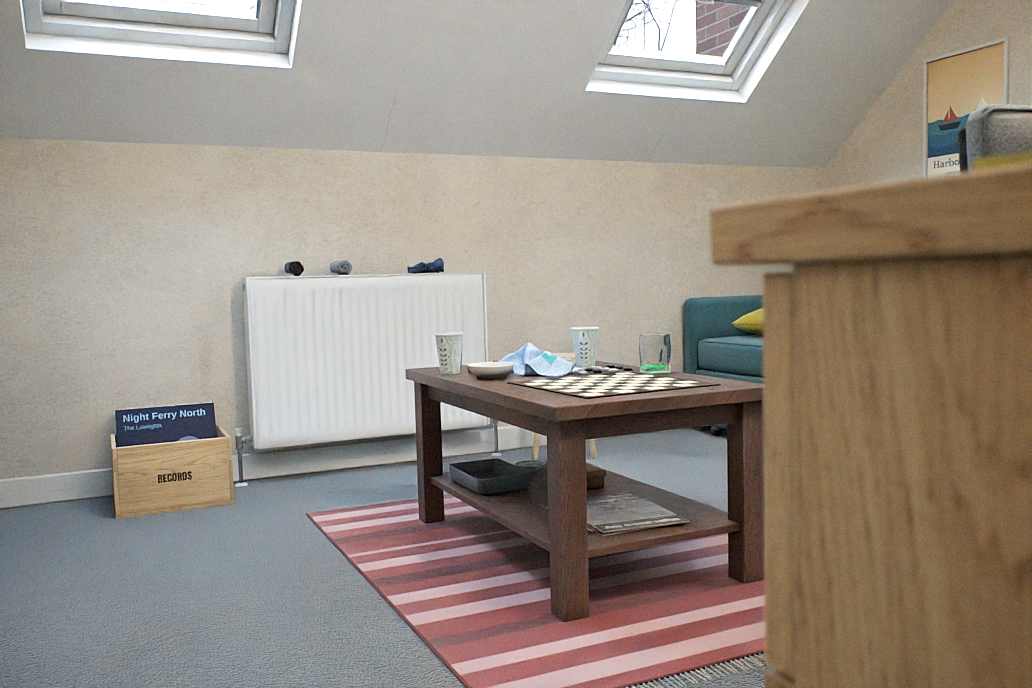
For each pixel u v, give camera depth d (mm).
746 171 4143
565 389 1994
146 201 3055
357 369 3274
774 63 3641
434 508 2582
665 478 3089
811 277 338
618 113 3608
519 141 3570
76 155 2956
